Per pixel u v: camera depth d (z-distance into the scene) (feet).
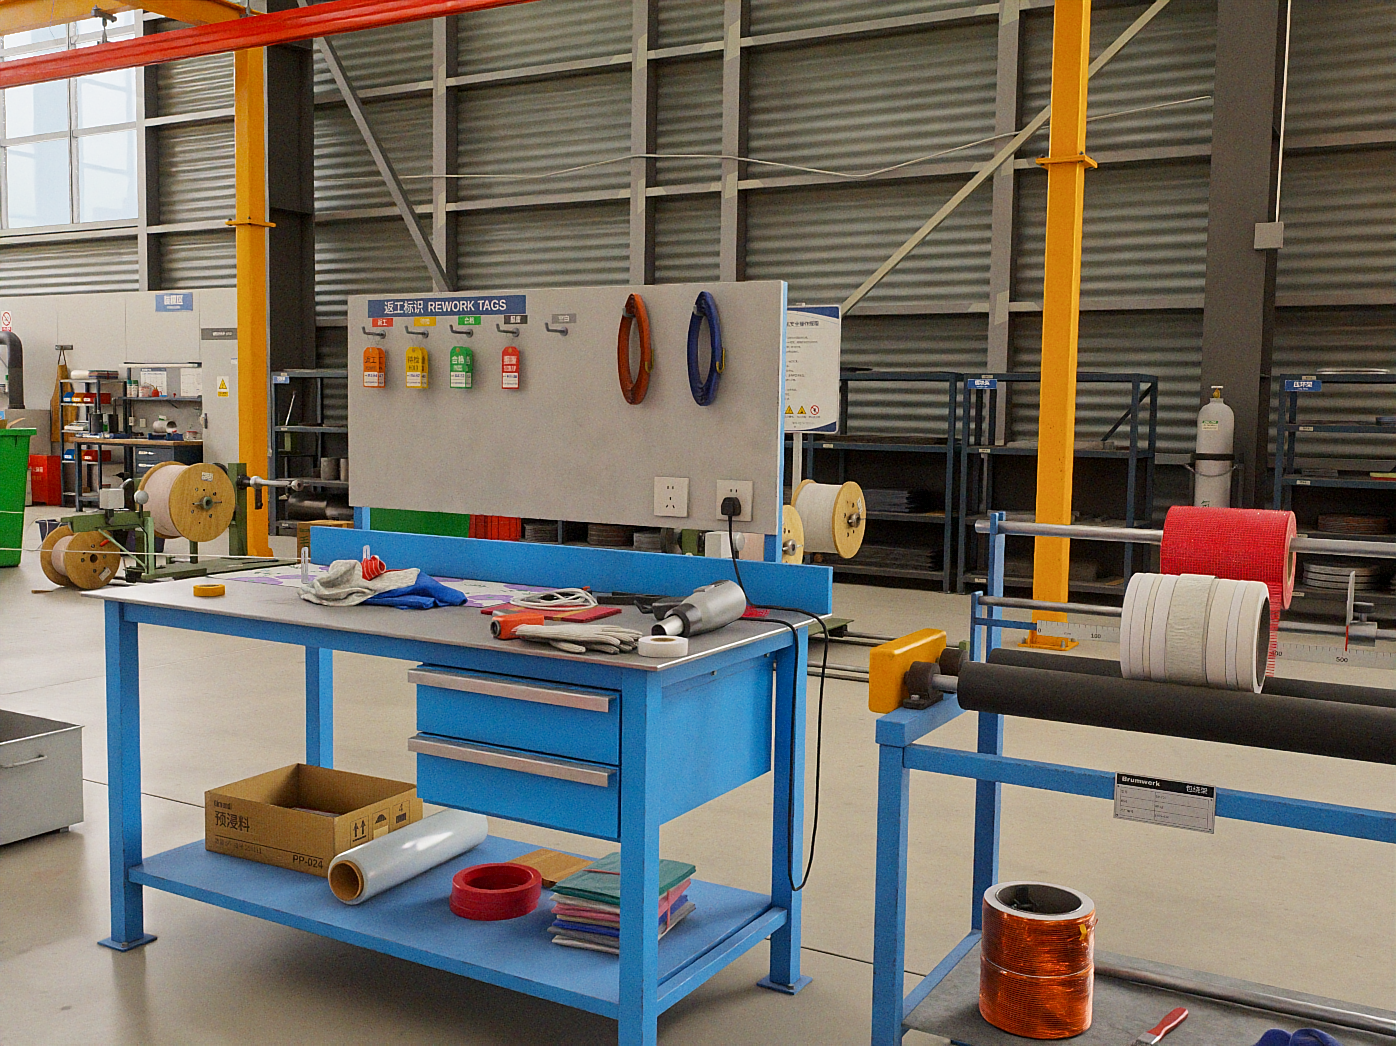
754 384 9.490
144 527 27.189
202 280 48.161
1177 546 7.636
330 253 45.031
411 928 8.864
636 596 9.599
